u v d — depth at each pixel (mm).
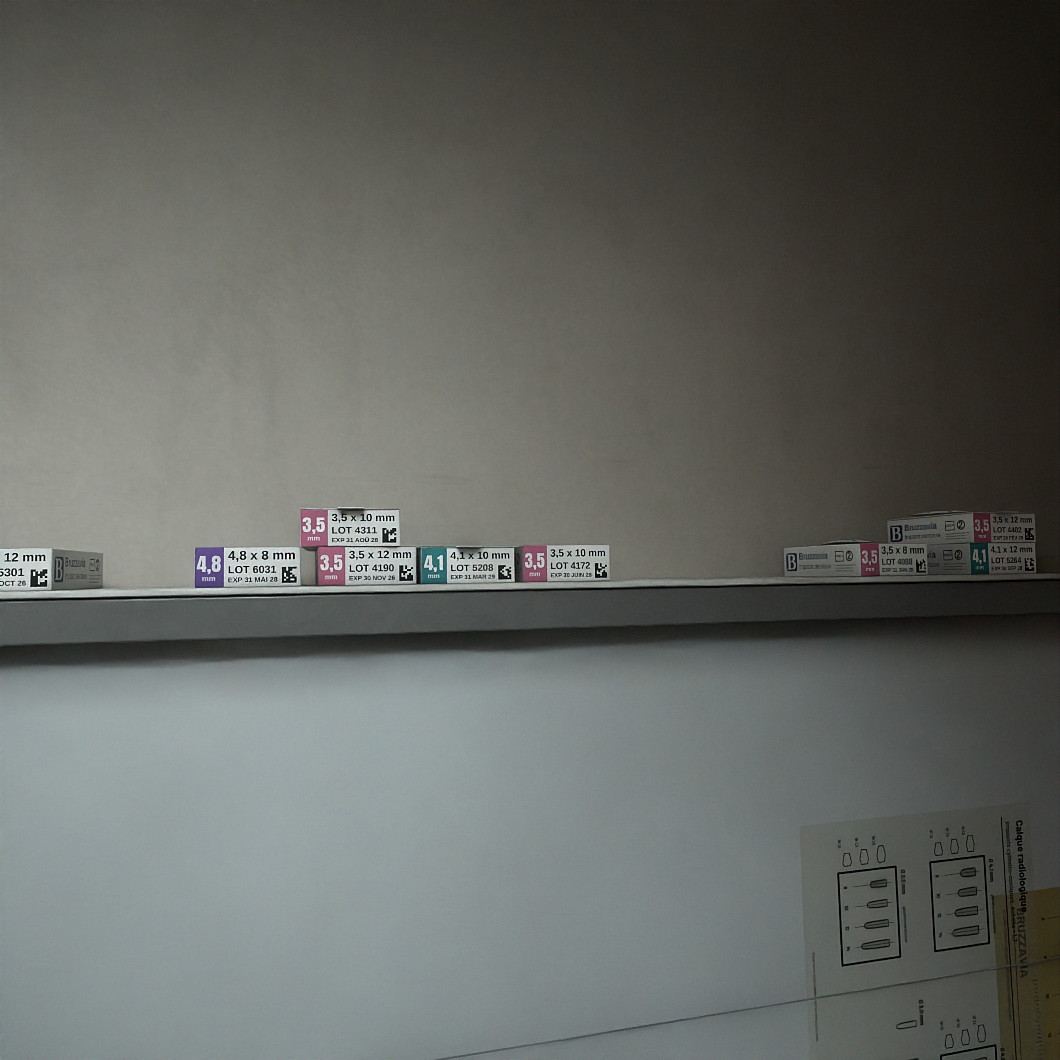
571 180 774
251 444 688
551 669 624
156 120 684
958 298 878
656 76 803
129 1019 539
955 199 885
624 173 788
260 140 704
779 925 659
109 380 663
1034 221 910
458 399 735
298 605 556
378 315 721
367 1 735
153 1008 543
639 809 635
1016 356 893
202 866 555
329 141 719
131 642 552
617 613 613
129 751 548
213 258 689
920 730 703
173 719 556
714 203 811
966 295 881
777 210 829
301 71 716
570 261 769
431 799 596
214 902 556
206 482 677
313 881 572
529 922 609
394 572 577
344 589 562
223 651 566
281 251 703
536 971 608
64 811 536
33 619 515
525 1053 603
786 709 672
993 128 903
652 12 806
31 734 534
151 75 685
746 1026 647
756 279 818
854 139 857
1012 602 703
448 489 728
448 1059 588
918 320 864
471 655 610
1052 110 926
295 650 578
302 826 573
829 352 834
